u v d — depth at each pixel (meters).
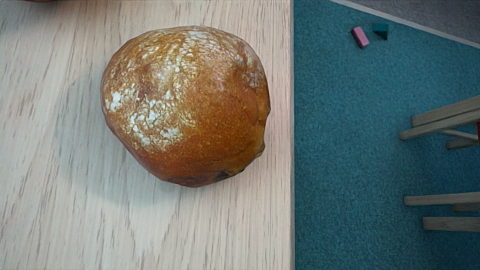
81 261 0.181
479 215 1.353
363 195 1.160
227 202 0.220
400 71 1.391
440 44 1.540
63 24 0.209
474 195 0.992
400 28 1.461
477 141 1.264
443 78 1.486
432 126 1.166
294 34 1.225
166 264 0.197
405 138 1.276
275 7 0.278
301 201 1.062
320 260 1.036
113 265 0.186
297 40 1.223
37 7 0.206
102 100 0.181
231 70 0.176
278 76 0.261
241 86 0.184
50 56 0.201
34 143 0.187
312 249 1.035
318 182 1.104
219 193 0.220
